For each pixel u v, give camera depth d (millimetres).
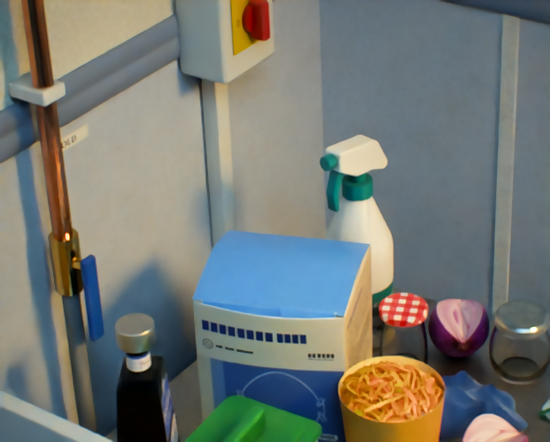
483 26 1742
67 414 1645
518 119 1768
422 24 1794
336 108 1934
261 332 1487
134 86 1598
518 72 1740
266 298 1494
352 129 1933
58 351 1602
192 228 1762
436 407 1435
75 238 1496
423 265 1960
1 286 1496
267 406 1498
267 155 1863
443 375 1649
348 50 1880
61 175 1458
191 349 1827
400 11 1805
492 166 1822
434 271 1953
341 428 1535
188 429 1587
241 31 1614
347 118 1930
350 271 1518
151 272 1713
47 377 1597
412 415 1425
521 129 1772
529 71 1730
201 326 1515
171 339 1784
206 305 1498
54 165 1449
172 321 1776
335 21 1873
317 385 1512
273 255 1549
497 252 1872
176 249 1744
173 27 1619
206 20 1596
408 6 1795
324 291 1494
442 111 1832
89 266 1491
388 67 1853
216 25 1590
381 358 1514
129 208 1646
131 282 1684
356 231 1630
